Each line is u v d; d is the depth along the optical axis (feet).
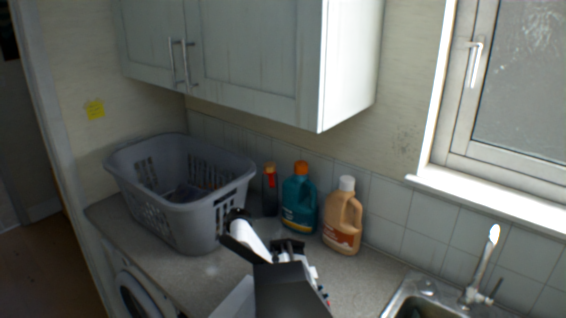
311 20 2.374
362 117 3.587
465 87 3.145
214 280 3.592
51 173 8.820
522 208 2.846
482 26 2.854
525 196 3.018
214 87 3.344
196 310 3.234
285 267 2.805
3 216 9.203
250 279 3.610
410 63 3.050
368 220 3.983
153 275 3.633
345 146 3.862
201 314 3.193
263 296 2.693
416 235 3.616
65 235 8.577
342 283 3.553
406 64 3.078
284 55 2.676
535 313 2.972
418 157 3.320
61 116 4.124
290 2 2.462
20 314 6.237
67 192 4.504
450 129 3.378
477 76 3.037
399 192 3.578
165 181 5.092
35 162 8.708
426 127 3.160
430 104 3.061
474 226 3.142
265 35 2.728
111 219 4.519
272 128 4.528
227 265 3.796
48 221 9.088
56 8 3.731
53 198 9.347
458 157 3.420
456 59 3.104
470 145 3.302
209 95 3.441
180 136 4.944
